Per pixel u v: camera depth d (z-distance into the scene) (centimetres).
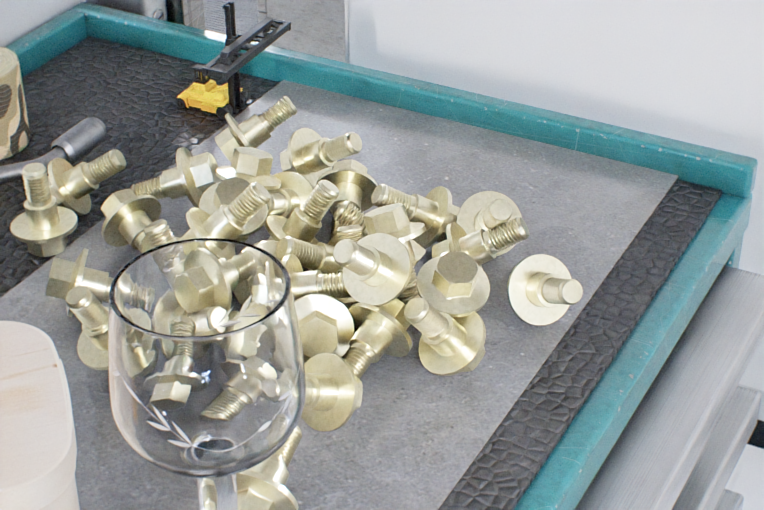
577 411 66.9
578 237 78.5
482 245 73.3
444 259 68.1
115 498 61.8
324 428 64.9
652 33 90.4
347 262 65.3
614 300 73.8
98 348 67.9
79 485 62.5
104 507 61.4
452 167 84.7
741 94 89.6
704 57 89.5
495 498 61.9
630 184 83.1
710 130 91.7
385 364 69.4
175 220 80.0
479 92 98.3
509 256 77.0
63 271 71.1
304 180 77.9
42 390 58.0
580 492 65.4
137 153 86.2
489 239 73.4
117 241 77.2
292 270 70.1
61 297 71.4
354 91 91.7
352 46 101.4
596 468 66.9
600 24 91.7
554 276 70.6
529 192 82.4
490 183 83.2
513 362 69.5
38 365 59.3
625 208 80.9
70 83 93.6
